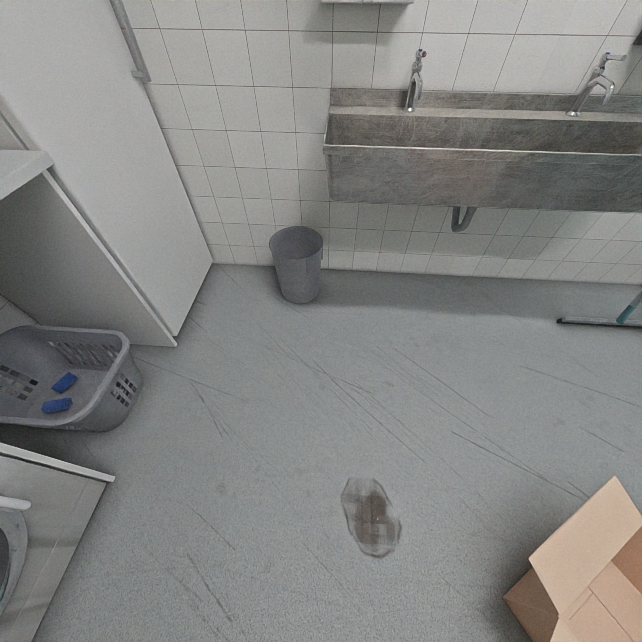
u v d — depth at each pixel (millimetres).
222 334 1472
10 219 873
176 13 938
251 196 1432
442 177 921
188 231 1465
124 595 870
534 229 1465
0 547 681
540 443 1146
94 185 897
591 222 1413
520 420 1203
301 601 863
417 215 1449
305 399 1257
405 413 1220
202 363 1367
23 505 670
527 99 1041
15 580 703
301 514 998
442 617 843
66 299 1176
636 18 876
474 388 1291
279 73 1042
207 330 1487
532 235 1493
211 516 993
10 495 723
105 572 902
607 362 1376
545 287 1689
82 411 947
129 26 926
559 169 874
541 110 1064
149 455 1114
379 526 977
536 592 786
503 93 1033
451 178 922
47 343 1219
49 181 765
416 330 1491
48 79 742
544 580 676
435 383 1306
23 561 721
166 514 997
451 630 827
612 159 834
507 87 1027
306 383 1304
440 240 1557
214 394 1270
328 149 867
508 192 949
